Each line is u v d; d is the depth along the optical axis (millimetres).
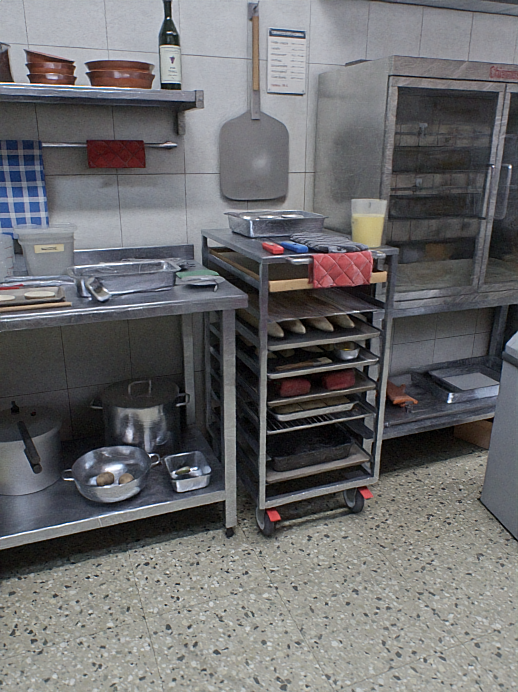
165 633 1574
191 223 2164
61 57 1772
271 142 2152
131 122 1974
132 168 2023
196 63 1992
